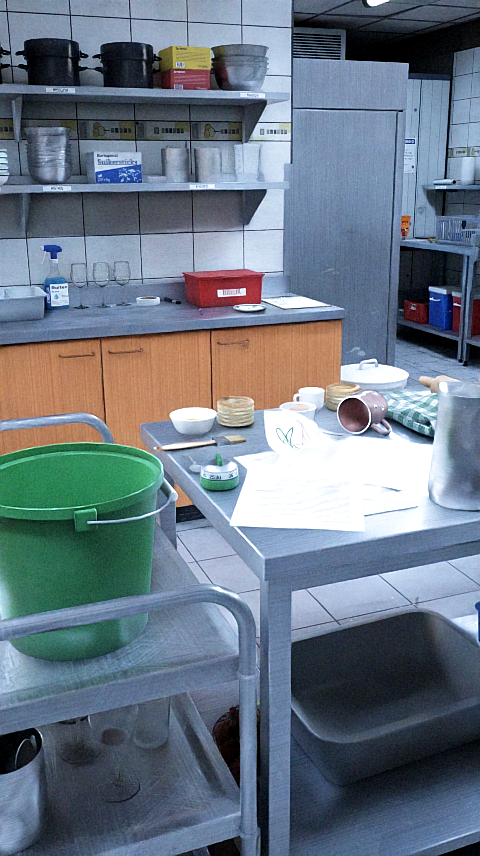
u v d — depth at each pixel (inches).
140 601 41.31
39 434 124.59
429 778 67.79
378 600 113.85
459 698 77.94
